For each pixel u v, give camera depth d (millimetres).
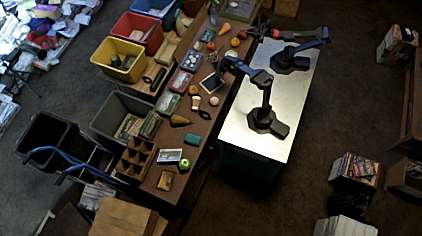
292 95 1754
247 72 1381
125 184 1966
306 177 2246
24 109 2791
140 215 1486
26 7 2959
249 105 1745
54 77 2951
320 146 2357
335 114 2482
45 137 1934
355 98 2540
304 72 1826
